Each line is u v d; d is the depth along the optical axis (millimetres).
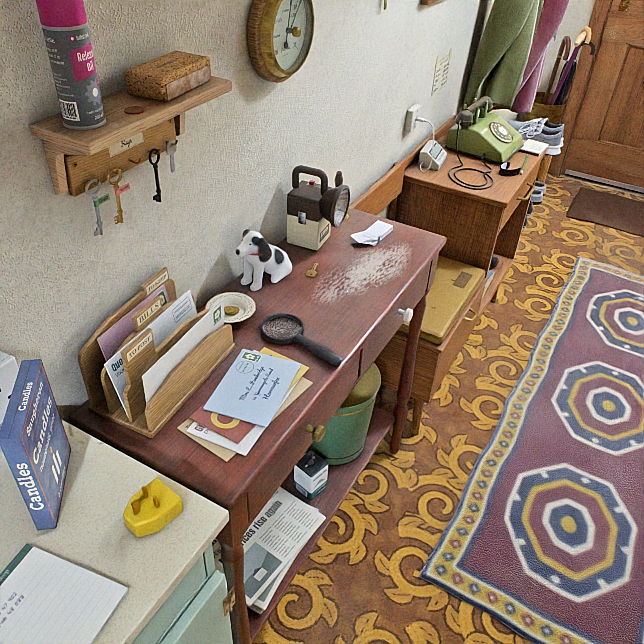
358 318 1246
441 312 1839
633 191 3520
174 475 936
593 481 1932
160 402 976
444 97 2205
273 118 1272
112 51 856
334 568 1677
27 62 750
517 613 1595
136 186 987
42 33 755
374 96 1674
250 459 961
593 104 3385
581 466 1976
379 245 1467
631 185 3507
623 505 1867
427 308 1852
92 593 718
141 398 993
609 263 2937
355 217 1567
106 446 894
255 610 1402
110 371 952
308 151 1451
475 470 1947
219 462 954
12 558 755
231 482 926
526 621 1580
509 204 1978
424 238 1500
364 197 1764
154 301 1016
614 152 3462
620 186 3540
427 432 2069
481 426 2099
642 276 2851
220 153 1153
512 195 1918
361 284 1339
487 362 2354
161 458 955
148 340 961
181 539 784
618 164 3486
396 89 1793
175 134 1009
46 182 833
